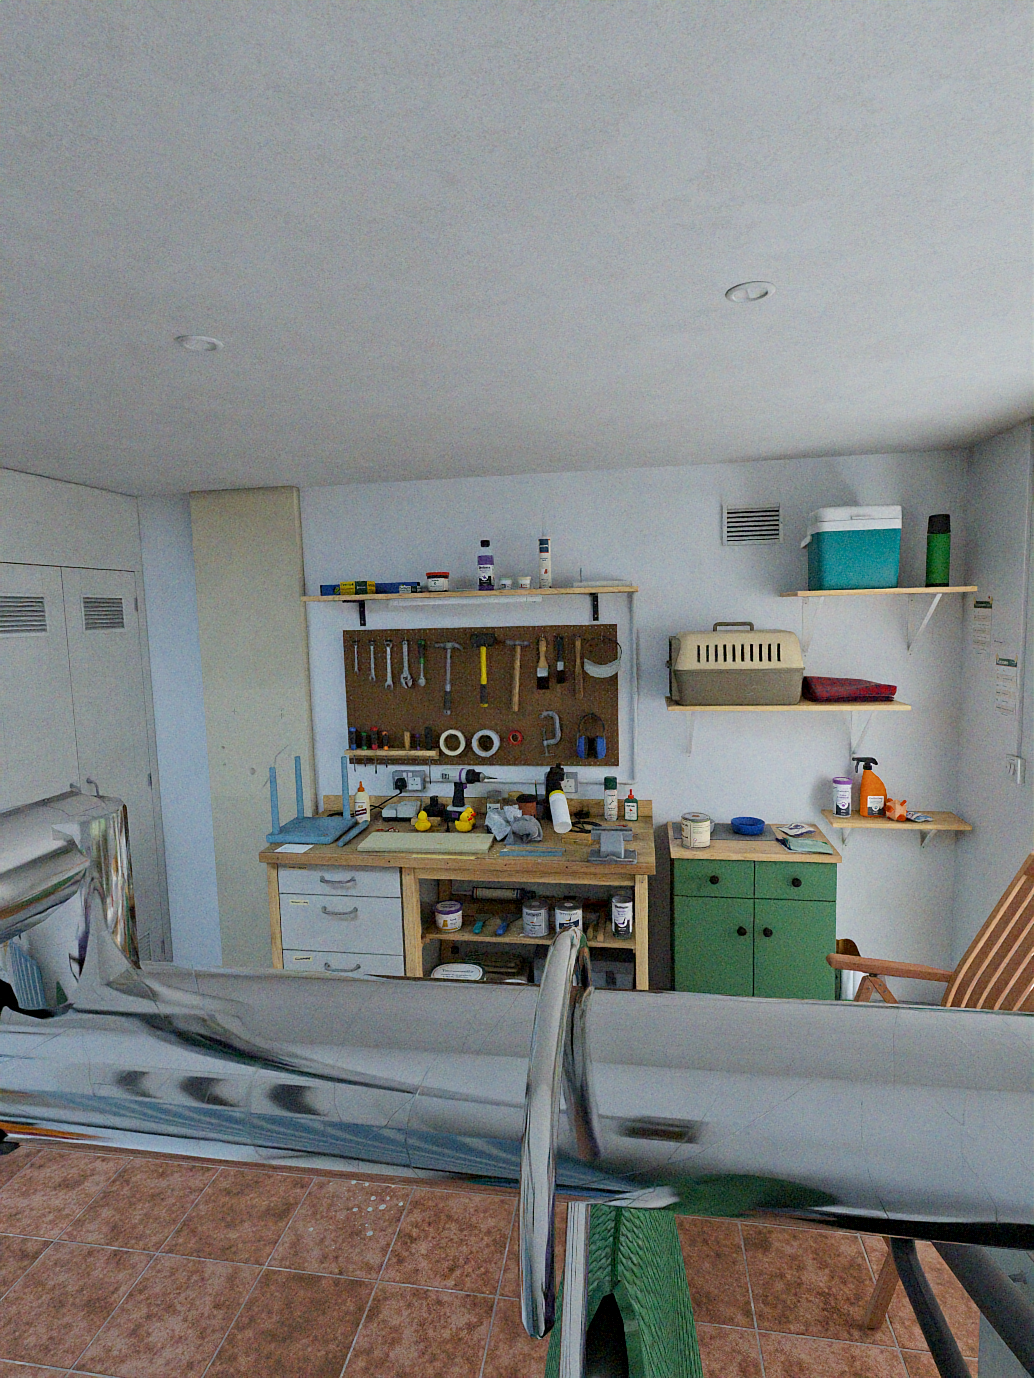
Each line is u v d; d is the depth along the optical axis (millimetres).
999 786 2633
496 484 3160
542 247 1170
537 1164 74
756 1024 89
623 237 1145
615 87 814
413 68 778
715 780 3141
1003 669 2592
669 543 3070
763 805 3120
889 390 2024
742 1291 1929
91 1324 1888
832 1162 80
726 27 734
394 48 749
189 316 1401
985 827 2743
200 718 3502
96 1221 2209
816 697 2773
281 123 859
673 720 3143
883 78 812
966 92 838
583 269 1250
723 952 2804
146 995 101
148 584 3473
